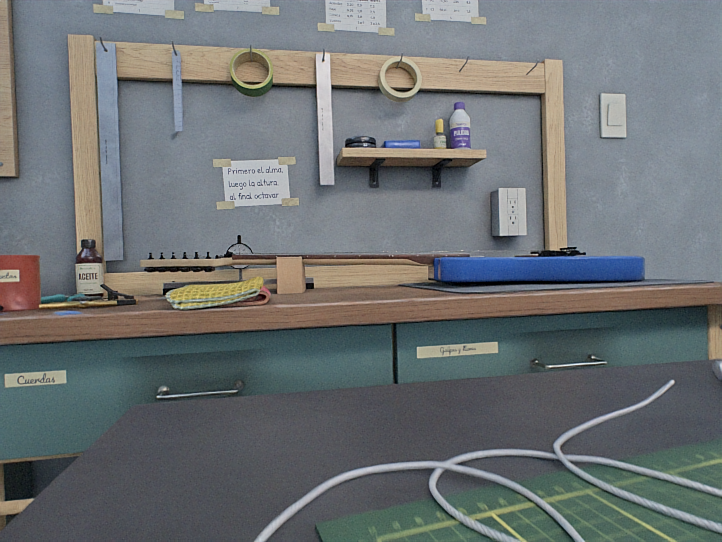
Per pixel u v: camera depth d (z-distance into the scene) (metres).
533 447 0.263
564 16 1.208
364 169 1.118
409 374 0.662
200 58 1.025
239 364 0.620
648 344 0.732
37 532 0.192
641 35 1.250
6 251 0.982
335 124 1.104
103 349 0.589
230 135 1.061
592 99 1.226
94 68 0.986
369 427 0.304
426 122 1.145
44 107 0.992
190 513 0.203
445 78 1.127
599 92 1.229
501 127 1.181
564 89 1.211
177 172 1.042
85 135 0.983
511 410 0.330
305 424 0.314
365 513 0.194
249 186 1.070
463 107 1.096
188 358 0.608
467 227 1.167
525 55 1.190
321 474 0.237
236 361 0.619
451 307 0.641
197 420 0.330
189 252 1.049
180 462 0.258
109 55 0.972
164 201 1.038
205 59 1.027
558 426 0.295
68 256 1.004
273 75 1.054
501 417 0.315
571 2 1.211
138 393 0.597
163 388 0.600
